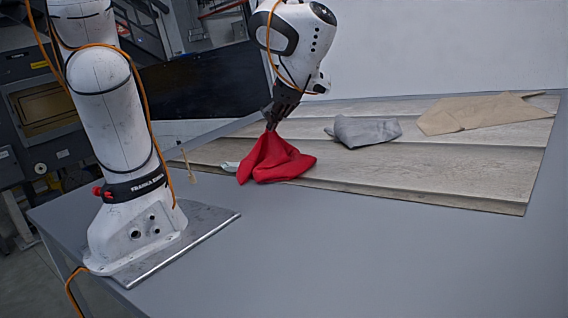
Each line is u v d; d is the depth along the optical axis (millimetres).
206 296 532
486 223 545
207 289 548
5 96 2931
